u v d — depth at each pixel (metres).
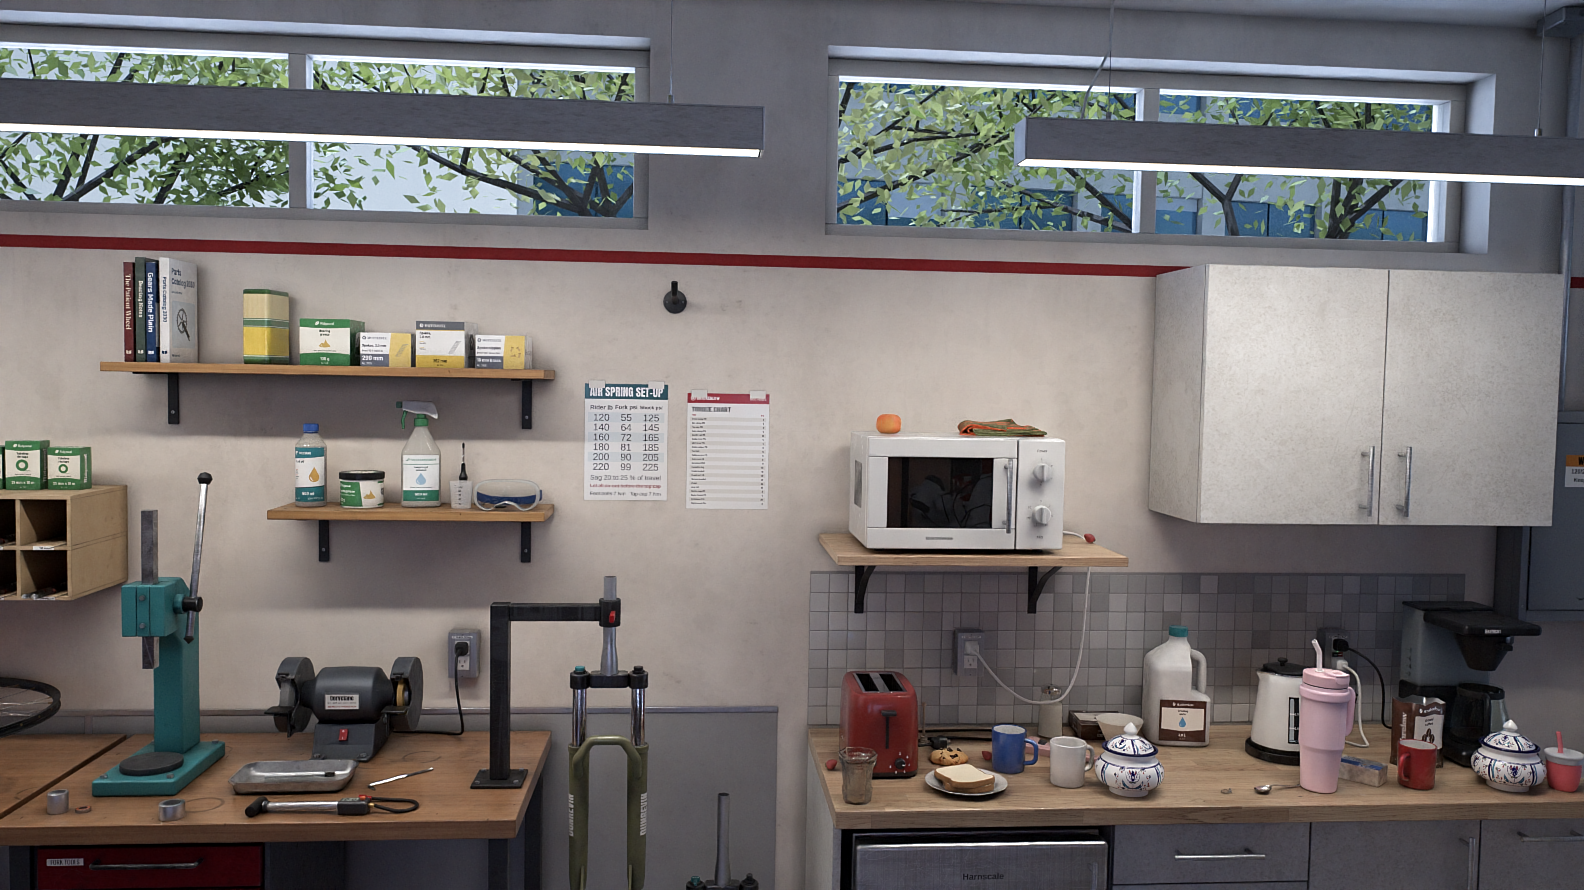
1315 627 3.227
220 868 2.413
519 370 2.795
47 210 3.008
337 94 2.134
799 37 3.027
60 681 2.956
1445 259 3.206
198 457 2.956
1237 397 2.843
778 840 3.134
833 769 2.780
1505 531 3.224
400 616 3.019
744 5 3.011
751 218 3.041
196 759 2.662
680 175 3.020
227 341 2.947
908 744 2.720
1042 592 3.156
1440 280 2.871
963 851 2.535
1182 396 2.959
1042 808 2.551
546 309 3.009
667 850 3.108
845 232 3.183
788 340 3.066
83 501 2.734
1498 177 2.357
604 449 3.039
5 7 2.862
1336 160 2.299
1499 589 3.244
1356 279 2.853
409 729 2.825
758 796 3.121
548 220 3.115
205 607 2.976
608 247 3.014
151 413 2.941
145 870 2.401
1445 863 2.679
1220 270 2.823
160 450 2.947
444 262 2.982
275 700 3.003
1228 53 3.125
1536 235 3.224
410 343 2.819
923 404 3.105
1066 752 2.671
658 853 3.106
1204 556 3.192
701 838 3.114
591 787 3.082
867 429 3.096
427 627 3.026
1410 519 2.897
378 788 2.598
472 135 2.158
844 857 2.698
